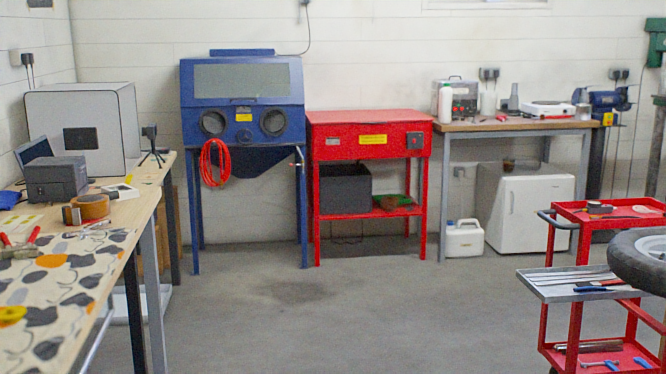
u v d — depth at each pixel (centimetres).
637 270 158.8
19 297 126.3
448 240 382.5
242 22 377.9
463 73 405.2
